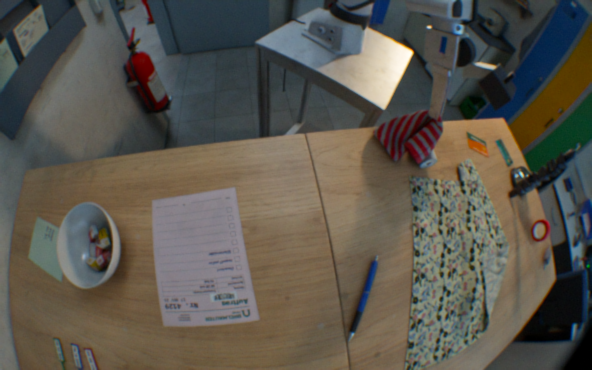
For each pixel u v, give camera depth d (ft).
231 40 6.847
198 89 6.093
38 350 0.461
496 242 0.889
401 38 7.934
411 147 1.092
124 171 1.190
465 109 5.675
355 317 0.790
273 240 1.017
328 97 5.927
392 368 0.625
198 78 6.342
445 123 1.398
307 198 1.124
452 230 0.981
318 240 1.013
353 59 2.022
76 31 1.730
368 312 0.813
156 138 4.669
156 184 1.154
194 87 6.141
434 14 0.554
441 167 1.203
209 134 5.293
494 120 1.460
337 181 1.169
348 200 1.114
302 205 1.105
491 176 1.152
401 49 2.214
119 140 3.094
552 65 1.754
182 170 1.200
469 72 0.682
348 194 1.131
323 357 0.709
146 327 0.755
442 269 0.873
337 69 1.924
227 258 0.967
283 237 1.024
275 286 0.904
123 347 0.669
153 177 1.175
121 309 0.784
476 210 0.985
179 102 5.851
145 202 1.098
